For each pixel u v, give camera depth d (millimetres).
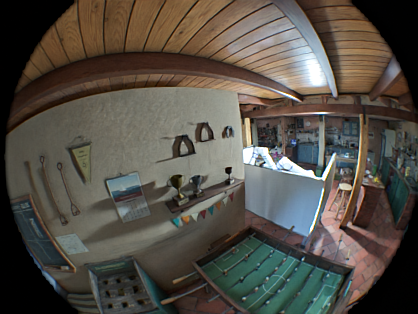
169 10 249
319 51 343
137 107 773
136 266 729
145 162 853
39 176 322
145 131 831
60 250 327
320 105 1588
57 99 453
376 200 915
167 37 427
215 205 1265
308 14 197
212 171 1199
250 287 644
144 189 861
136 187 822
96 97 585
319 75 843
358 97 964
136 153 810
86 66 326
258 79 1028
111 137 695
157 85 1066
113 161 718
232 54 683
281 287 519
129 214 793
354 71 489
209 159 1166
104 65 388
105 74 416
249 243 1156
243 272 813
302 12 150
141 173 842
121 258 717
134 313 298
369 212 1019
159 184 927
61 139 460
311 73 845
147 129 837
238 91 1684
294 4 128
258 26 378
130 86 906
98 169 656
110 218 705
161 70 584
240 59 752
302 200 1110
